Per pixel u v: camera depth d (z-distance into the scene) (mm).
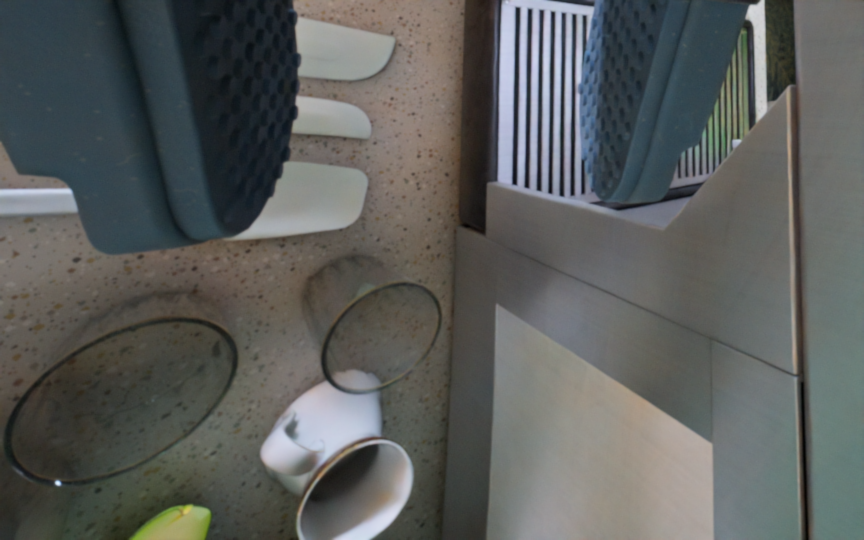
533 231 393
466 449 457
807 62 224
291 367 422
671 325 278
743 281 244
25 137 51
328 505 378
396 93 486
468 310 473
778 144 233
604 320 322
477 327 457
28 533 283
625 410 304
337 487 404
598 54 103
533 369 391
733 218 250
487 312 444
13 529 280
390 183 477
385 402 465
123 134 54
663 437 279
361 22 469
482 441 436
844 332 205
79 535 349
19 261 338
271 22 75
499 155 476
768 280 233
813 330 216
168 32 51
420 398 485
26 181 341
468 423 458
